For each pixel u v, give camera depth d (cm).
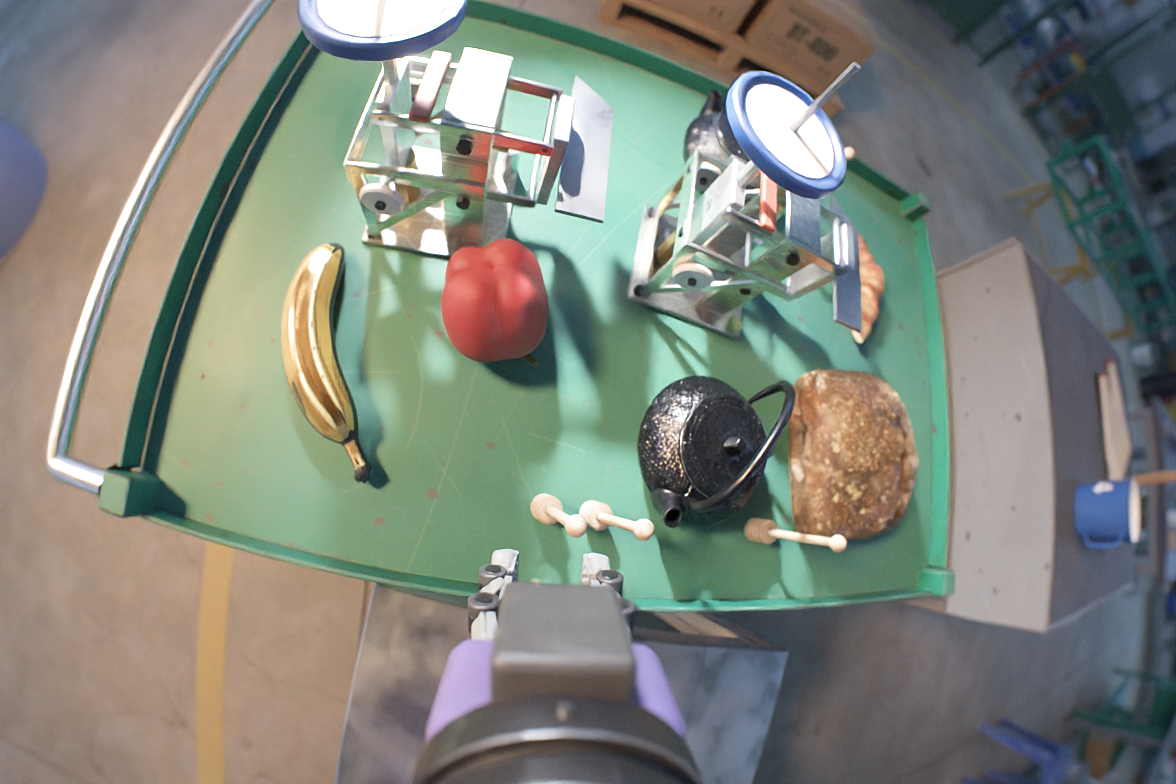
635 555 34.0
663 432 31.4
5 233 65.8
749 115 21.1
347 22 15.4
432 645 34.5
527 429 33.4
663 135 43.2
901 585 42.1
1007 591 40.6
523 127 38.4
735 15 139.9
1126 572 48.6
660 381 37.4
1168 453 102.3
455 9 16.9
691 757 7.6
